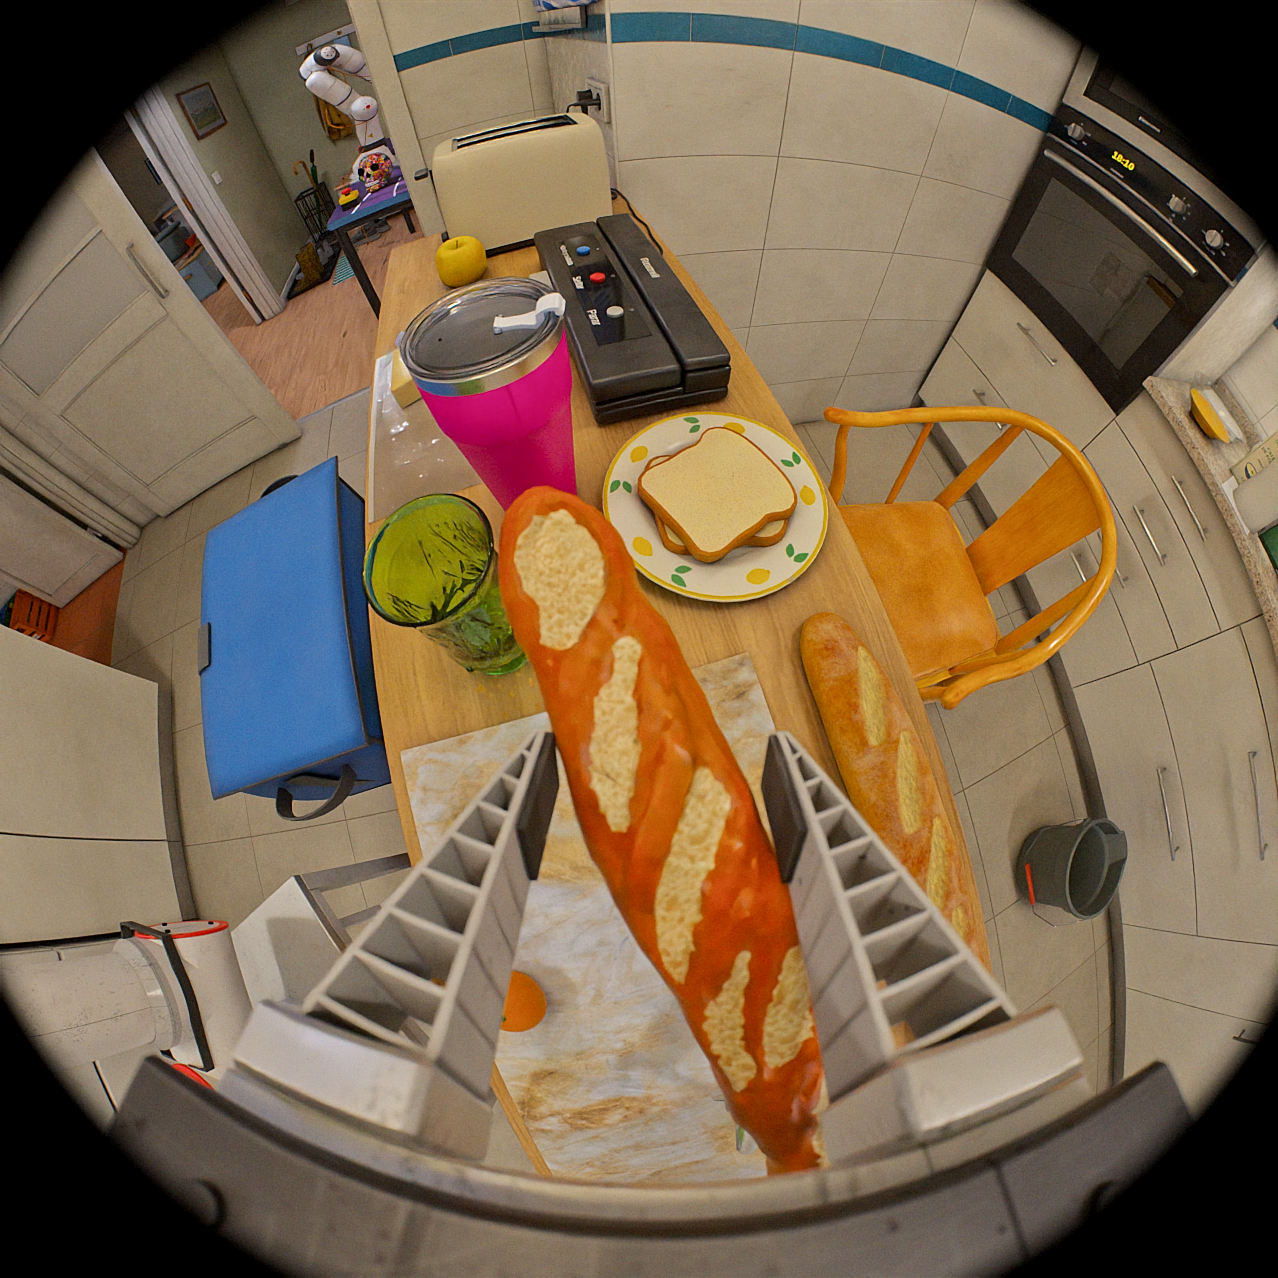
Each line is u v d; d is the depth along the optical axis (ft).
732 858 0.310
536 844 0.302
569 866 1.081
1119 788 3.125
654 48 1.259
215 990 0.819
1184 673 2.291
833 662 1.113
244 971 1.284
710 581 1.251
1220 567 1.792
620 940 1.022
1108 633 3.142
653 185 2.195
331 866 3.764
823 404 4.911
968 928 0.852
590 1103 0.865
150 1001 0.579
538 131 1.352
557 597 0.400
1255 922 1.186
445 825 1.111
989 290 3.117
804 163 2.111
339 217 3.539
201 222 4.067
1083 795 3.751
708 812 0.325
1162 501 2.224
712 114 1.728
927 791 0.957
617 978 0.990
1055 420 3.091
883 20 0.952
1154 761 2.668
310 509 1.461
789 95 1.594
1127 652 2.935
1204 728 2.086
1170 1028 1.732
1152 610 2.573
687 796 0.325
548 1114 0.849
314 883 1.536
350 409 5.520
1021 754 3.954
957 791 3.889
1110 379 2.277
